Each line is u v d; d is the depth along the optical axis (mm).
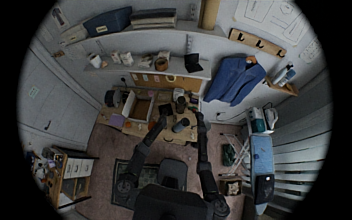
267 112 922
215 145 1725
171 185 904
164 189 371
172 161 1383
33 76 535
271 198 540
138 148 563
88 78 1179
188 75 653
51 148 758
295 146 601
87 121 1661
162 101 1155
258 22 378
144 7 435
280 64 558
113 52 631
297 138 612
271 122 856
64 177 740
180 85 1073
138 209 237
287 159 659
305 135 519
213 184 410
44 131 747
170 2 404
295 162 601
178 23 450
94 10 406
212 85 927
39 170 526
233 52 627
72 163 931
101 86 1344
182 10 442
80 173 1043
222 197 328
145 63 672
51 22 364
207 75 656
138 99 1162
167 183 946
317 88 407
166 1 400
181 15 471
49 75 768
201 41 613
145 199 259
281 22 307
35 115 616
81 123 1501
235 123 1840
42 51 567
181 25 432
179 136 964
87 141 1655
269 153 827
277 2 226
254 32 444
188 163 1580
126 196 274
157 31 405
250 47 547
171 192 352
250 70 650
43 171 579
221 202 282
